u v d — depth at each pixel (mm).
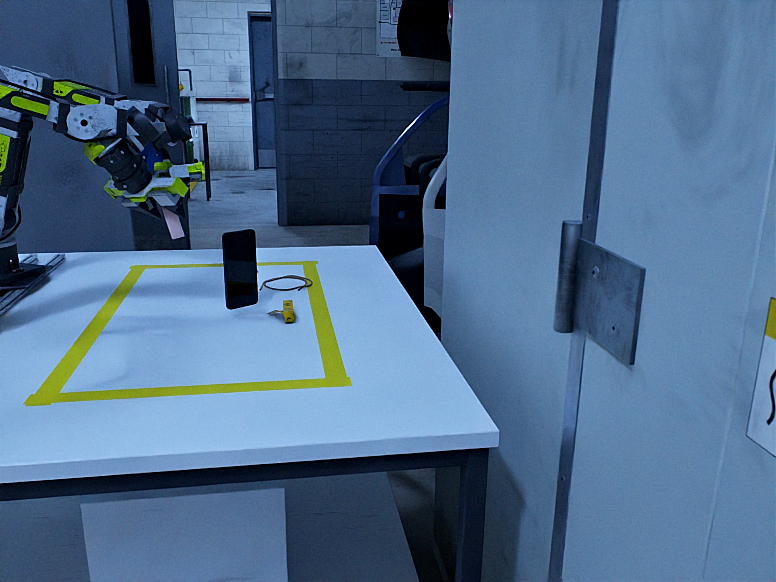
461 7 1347
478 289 1299
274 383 1087
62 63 2482
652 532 593
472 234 1326
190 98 8422
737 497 480
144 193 1265
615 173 636
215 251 1951
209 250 1962
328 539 1461
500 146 1145
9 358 1174
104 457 866
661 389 572
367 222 6016
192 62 9280
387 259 3329
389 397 1044
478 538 1005
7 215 1527
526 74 1018
